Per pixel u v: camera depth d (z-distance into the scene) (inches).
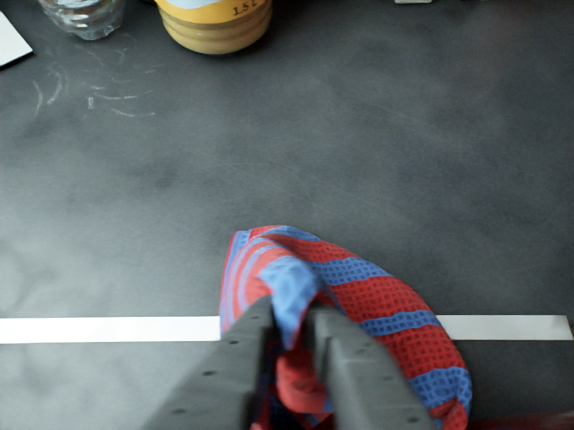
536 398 11.03
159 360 11.53
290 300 3.98
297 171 14.35
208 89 16.11
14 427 10.82
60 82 16.32
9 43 16.97
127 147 14.87
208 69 16.60
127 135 15.12
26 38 17.45
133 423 10.83
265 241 9.05
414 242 13.09
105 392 11.17
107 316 12.10
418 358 10.64
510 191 13.91
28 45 17.26
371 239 13.15
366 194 13.91
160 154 14.72
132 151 14.79
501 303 12.19
